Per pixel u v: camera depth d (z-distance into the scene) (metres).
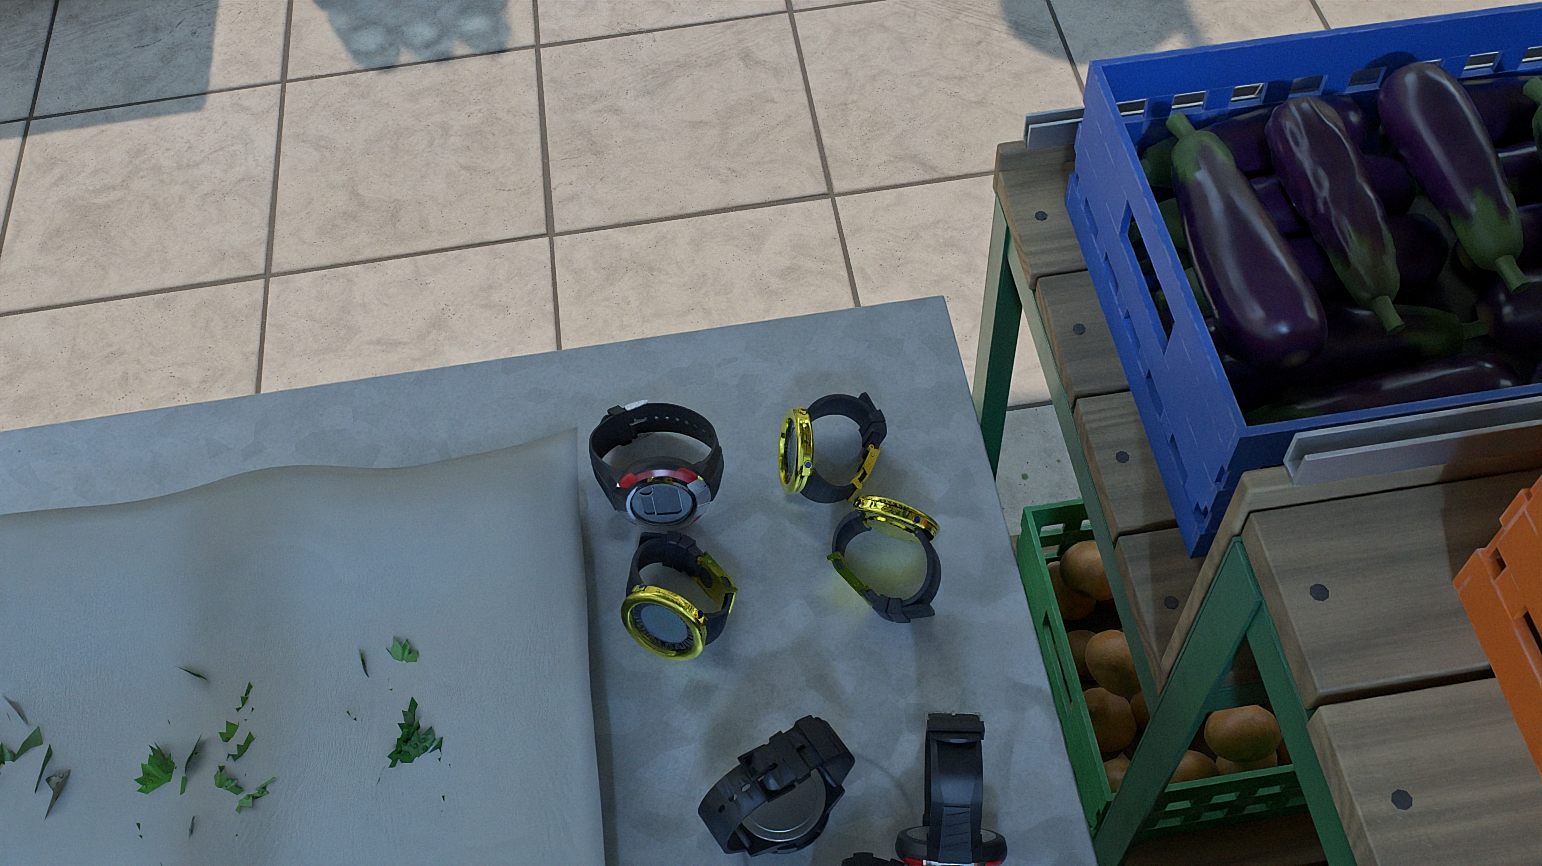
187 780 0.690
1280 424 0.751
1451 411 0.627
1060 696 1.332
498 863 0.652
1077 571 1.360
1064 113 1.023
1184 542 0.866
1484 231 0.818
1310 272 0.862
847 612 0.763
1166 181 0.936
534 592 0.729
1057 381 0.975
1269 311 0.773
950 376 0.847
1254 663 0.810
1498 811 0.565
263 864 0.669
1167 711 0.815
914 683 0.738
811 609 0.765
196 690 0.724
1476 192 0.827
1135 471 0.897
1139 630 0.854
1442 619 0.613
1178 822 1.299
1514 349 0.848
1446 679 0.609
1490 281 0.876
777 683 0.742
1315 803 0.618
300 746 0.698
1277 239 0.799
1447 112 0.853
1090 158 0.945
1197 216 0.827
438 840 0.669
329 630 0.736
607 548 0.793
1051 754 0.713
